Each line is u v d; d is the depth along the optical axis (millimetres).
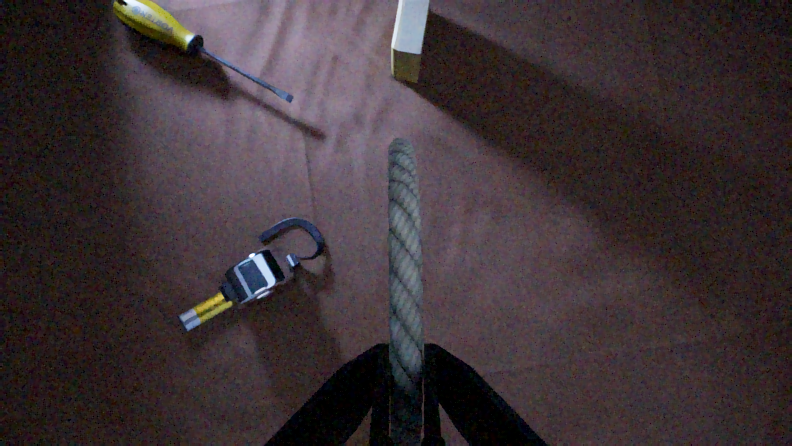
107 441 584
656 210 609
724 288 603
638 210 609
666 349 598
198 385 590
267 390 590
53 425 585
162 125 612
